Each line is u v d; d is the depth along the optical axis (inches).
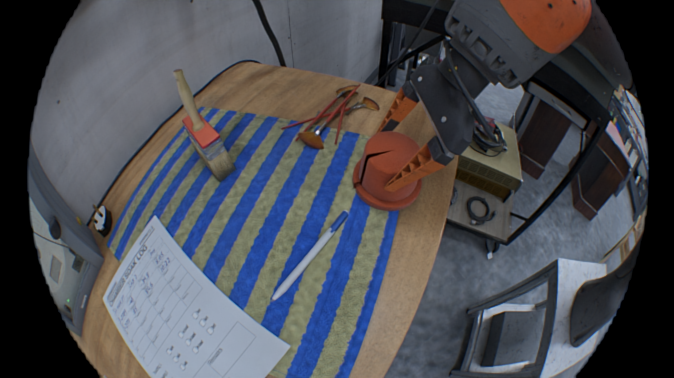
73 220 7.49
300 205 12.70
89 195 11.75
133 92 14.22
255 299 9.56
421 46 22.60
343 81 20.45
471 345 27.14
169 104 19.04
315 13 35.29
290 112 17.72
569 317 11.27
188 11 15.46
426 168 9.12
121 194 12.93
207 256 10.69
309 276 10.39
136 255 9.95
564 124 38.93
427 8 18.58
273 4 25.76
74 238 6.49
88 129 10.37
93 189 12.21
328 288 10.05
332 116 16.36
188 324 8.17
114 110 12.79
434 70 9.15
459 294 38.11
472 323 33.89
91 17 5.16
